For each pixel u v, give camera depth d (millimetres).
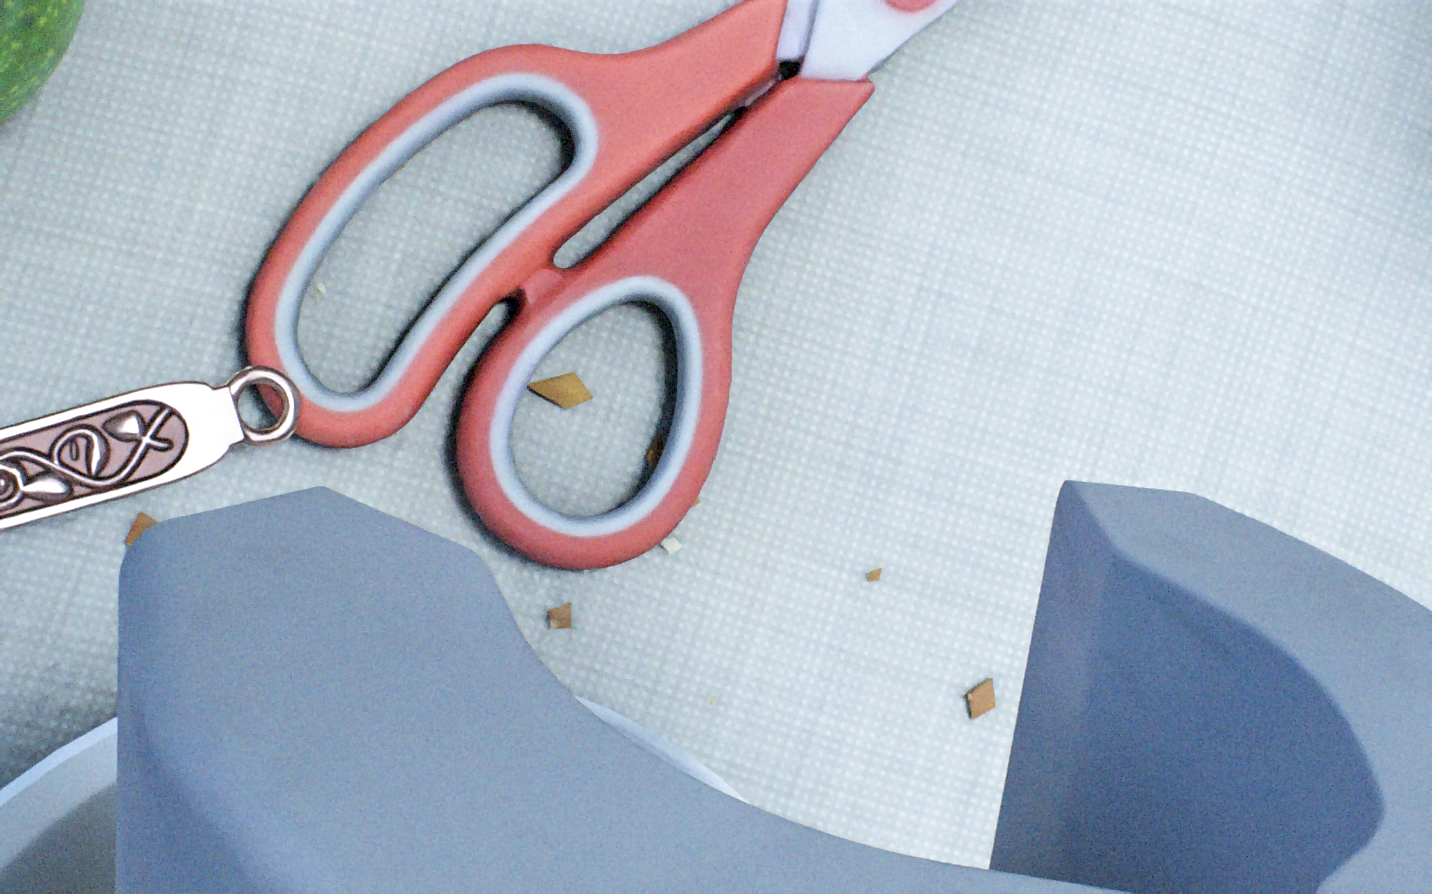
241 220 387
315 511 191
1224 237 408
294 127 388
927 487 400
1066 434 404
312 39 389
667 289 383
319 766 144
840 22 390
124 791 168
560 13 394
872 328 400
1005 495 402
